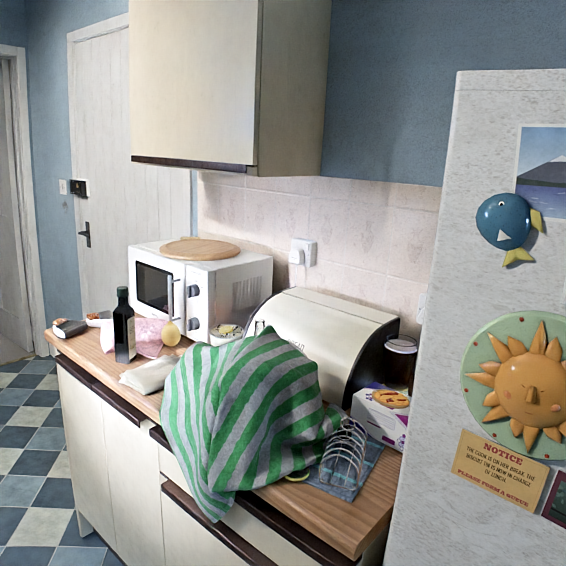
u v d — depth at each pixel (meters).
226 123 1.219
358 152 1.313
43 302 3.139
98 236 2.471
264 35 1.111
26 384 2.848
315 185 1.426
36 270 3.053
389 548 0.720
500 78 0.491
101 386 1.295
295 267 1.479
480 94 0.509
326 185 1.398
